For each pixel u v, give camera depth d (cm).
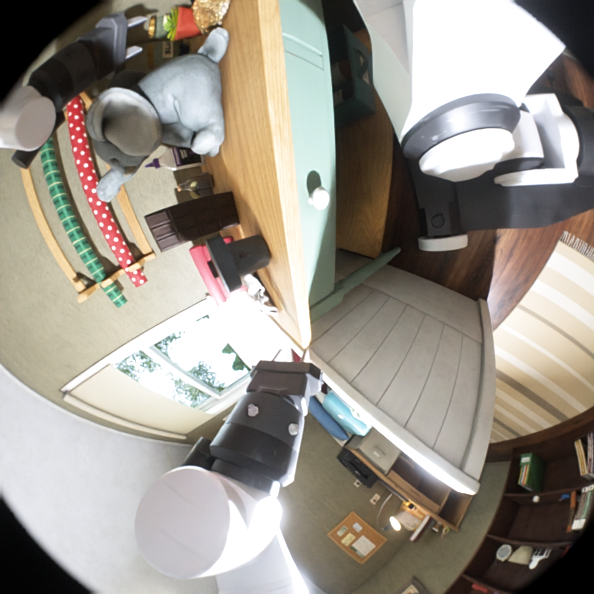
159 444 64.6
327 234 25.7
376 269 50.3
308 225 21.9
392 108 7.7
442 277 55.8
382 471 75.1
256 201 17.6
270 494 6.3
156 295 45.2
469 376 23.5
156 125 7.3
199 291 58.5
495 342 40.9
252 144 11.8
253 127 10.1
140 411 48.8
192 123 10.2
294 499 86.0
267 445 8.6
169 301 50.1
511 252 27.1
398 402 24.0
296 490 94.3
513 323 32.3
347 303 51.5
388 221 65.0
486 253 35.7
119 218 25.5
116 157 7.4
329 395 77.4
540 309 21.0
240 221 26.3
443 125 5.4
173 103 6.4
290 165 12.1
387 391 26.4
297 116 11.4
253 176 15.0
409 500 50.9
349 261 80.9
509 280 30.8
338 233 70.8
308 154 15.4
